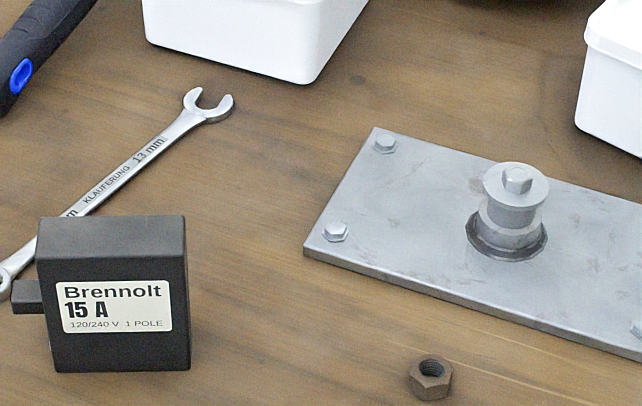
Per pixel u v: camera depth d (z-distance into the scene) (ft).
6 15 2.469
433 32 2.478
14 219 2.055
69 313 1.734
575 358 1.888
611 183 2.176
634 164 2.215
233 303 1.942
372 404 1.812
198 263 2.000
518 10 2.546
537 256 2.004
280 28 2.238
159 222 1.709
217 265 1.999
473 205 2.084
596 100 2.188
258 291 1.962
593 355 1.893
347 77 2.362
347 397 1.819
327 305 1.947
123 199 2.100
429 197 2.094
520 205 1.930
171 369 1.834
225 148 2.203
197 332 1.897
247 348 1.878
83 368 1.820
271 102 2.300
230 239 2.042
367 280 1.988
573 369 1.872
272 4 2.207
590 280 1.970
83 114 2.256
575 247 2.022
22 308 1.747
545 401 1.826
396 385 1.838
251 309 1.935
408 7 2.537
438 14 2.523
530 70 2.401
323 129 2.250
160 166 2.163
